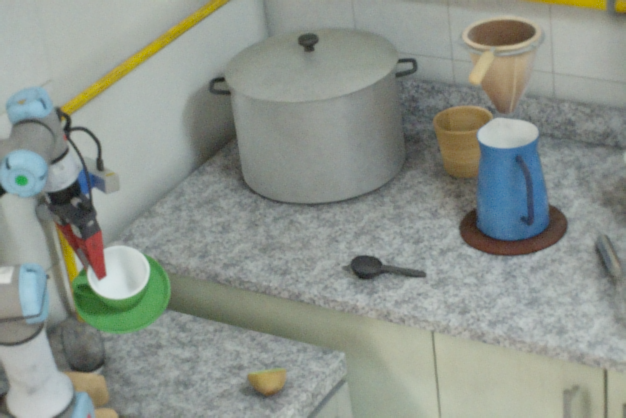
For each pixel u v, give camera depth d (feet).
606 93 8.637
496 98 7.591
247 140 8.539
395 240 8.086
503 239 7.891
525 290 7.525
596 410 7.306
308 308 7.965
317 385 7.495
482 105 9.042
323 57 8.462
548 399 7.429
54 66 7.902
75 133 8.153
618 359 6.938
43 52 7.765
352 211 8.407
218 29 9.191
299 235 8.245
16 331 6.043
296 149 8.347
